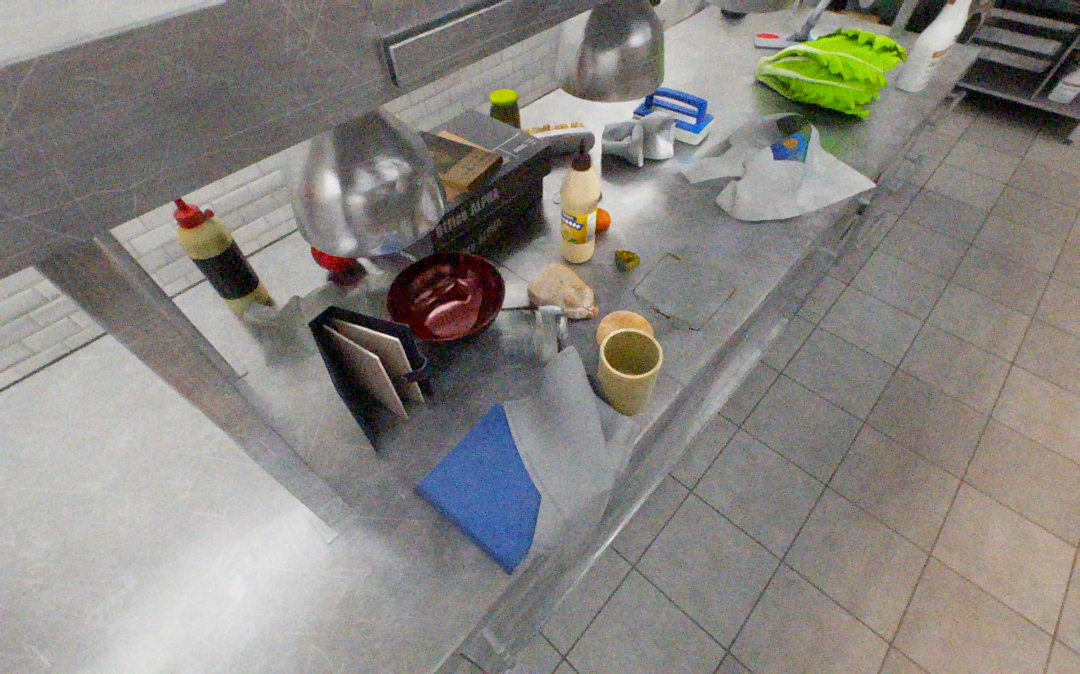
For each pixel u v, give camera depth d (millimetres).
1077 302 1971
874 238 2230
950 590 1349
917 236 2232
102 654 526
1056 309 1951
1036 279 2053
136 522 612
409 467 649
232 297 786
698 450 1617
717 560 1409
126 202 245
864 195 1306
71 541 600
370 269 881
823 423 1668
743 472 1568
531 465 633
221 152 265
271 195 2049
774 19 1529
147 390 733
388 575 568
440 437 674
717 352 759
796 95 1166
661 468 1266
